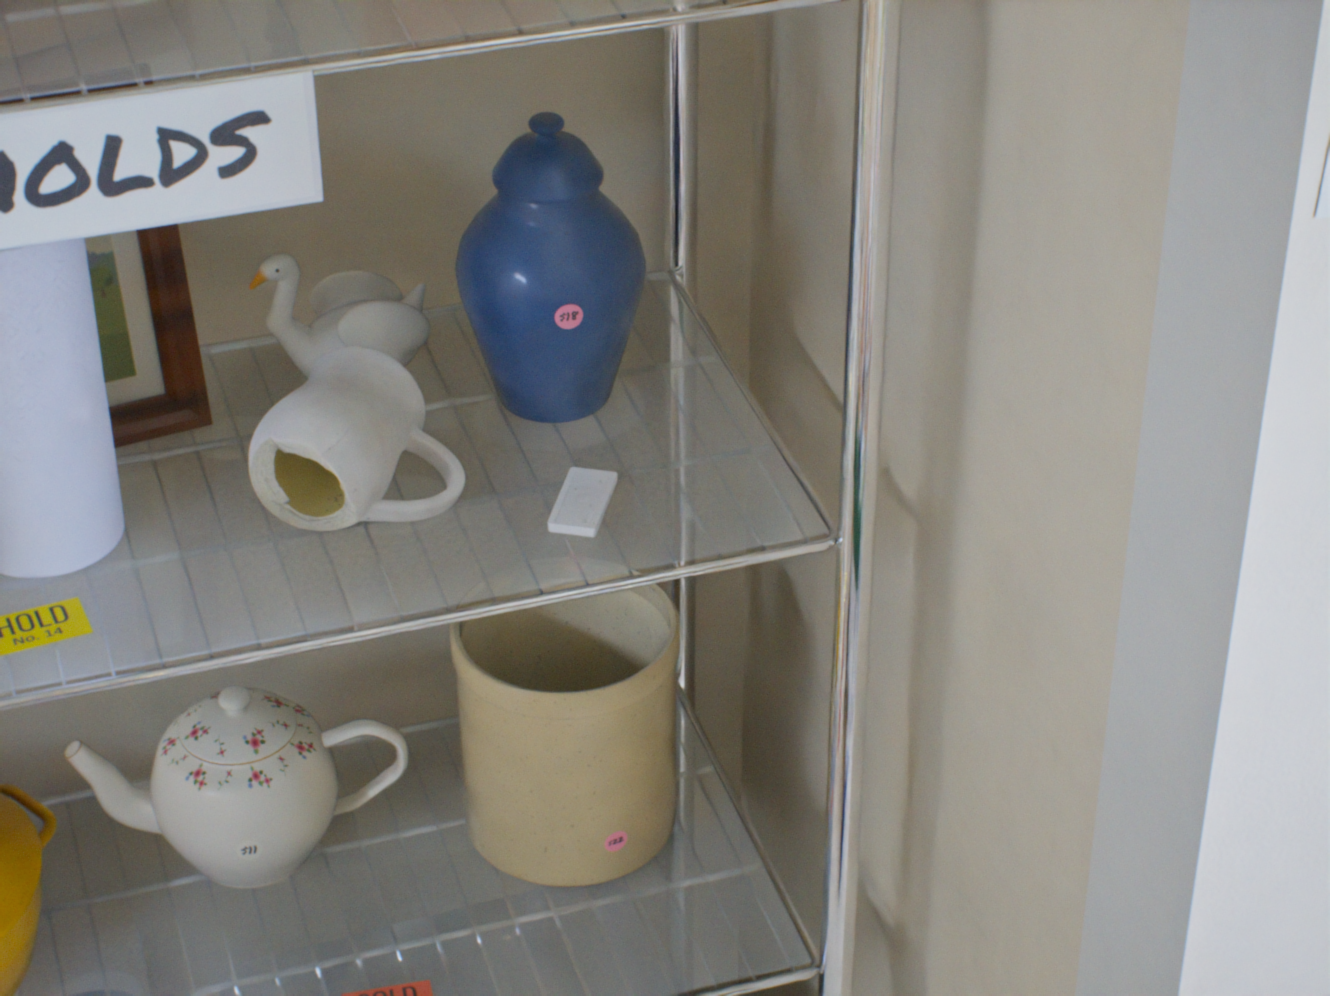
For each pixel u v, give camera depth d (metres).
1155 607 1.540
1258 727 1.501
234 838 2.028
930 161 1.750
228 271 2.019
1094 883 1.701
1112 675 1.616
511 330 1.844
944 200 1.738
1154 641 1.550
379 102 1.982
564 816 2.048
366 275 1.942
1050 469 1.651
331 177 2.003
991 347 1.707
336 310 1.927
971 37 1.649
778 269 2.094
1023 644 1.744
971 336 1.736
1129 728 1.606
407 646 2.264
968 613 1.830
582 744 2.009
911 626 1.946
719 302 2.172
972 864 1.912
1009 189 1.634
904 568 1.938
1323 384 1.375
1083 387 1.582
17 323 1.655
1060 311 1.594
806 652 2.203
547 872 2.082
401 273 2.066
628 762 2.037
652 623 2.096
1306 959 1.626
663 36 2.024
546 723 1.997
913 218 1.797
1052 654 1.700
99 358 1.729
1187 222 1.417
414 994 1.999
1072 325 1.581
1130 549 1.559
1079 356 1.579
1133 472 1.536
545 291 1.823
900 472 1.910
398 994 1.999
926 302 1.802
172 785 2.033
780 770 2.338
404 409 1.819
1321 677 1.494
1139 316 1.493
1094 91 1.496
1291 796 1.541
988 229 1.677
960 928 1.961
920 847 2.014
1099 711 1.645
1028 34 1.567
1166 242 1.445
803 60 1.951
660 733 2.055
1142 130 1.448
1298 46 1.275
